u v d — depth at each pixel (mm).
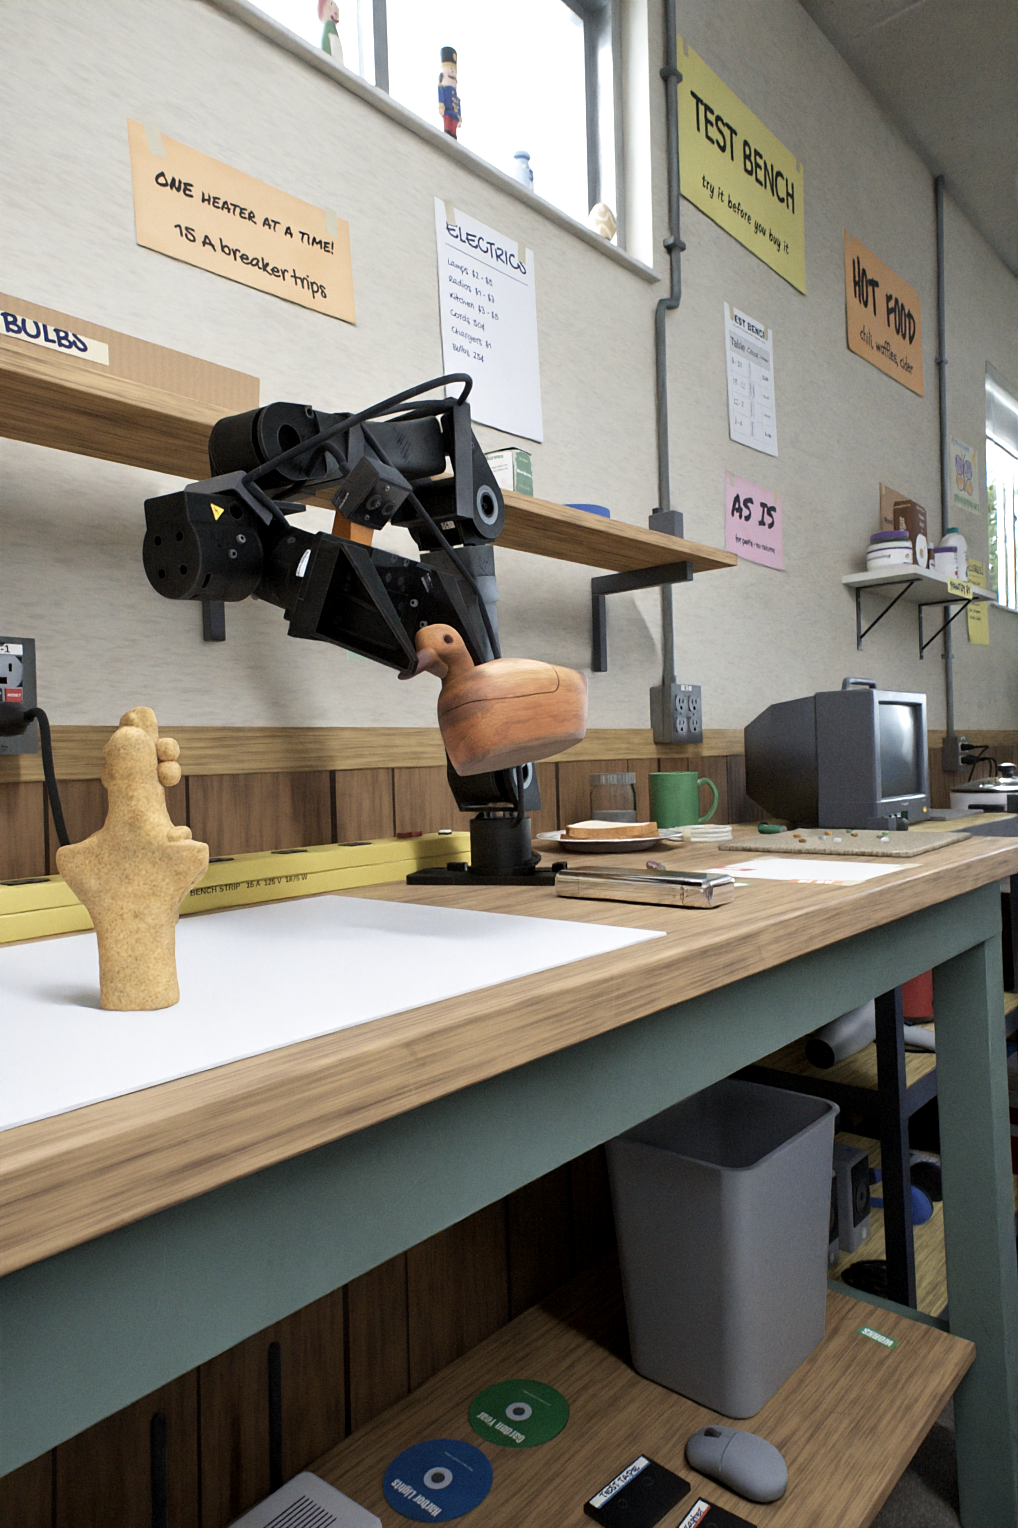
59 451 994
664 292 1865
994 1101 1293
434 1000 519
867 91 2640
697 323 1955
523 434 1534
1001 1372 1293
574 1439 1141
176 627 1084
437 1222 528
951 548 2720
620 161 1864
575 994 559
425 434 882
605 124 1863
